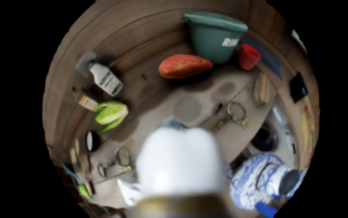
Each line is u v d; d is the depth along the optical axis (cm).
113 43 21.4
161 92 29.4
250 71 30.0
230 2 16.2
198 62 24.3
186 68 23.5
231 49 24.4
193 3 19.1
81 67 11.5
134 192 13.4
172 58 23.4
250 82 28.1
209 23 14.9
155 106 27.8
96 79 19.6
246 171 22.7
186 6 20.5
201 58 25.0
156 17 21.9
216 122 24.2
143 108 28.0
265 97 20.1
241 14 27.5
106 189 16.8
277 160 19.2
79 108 25.7
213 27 16.5
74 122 25.5
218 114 24.9
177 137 6.1
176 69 23.1
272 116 40.0
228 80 28.9
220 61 30.8
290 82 24.3
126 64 33.5
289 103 21.7
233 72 30.1
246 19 33.3
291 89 21.9
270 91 25.6
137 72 35.1
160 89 29.9
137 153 23.0
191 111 26.1
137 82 32.6
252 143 72.3
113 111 22.5
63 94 11.8
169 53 37.6
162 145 5.3
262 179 16.1
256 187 17.0
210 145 5.7
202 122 24.7
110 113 21.6
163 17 23.4
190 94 28.1
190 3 18.9
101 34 13.3
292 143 20.7
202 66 25.2
